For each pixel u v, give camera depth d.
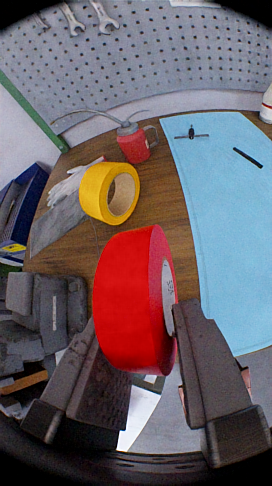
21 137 0.409
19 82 0.166
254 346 0.132
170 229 0.244
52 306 0.196
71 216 0.334
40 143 0.474
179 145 0.313
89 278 0.260
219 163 0.258
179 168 0.284
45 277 0.197
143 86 0.284
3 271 1.244
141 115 0.424
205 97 0.319
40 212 0.404
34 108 0.285
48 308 0.187
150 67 0.217
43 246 0.335
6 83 0.143
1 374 0.069
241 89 0.240
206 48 0.123
